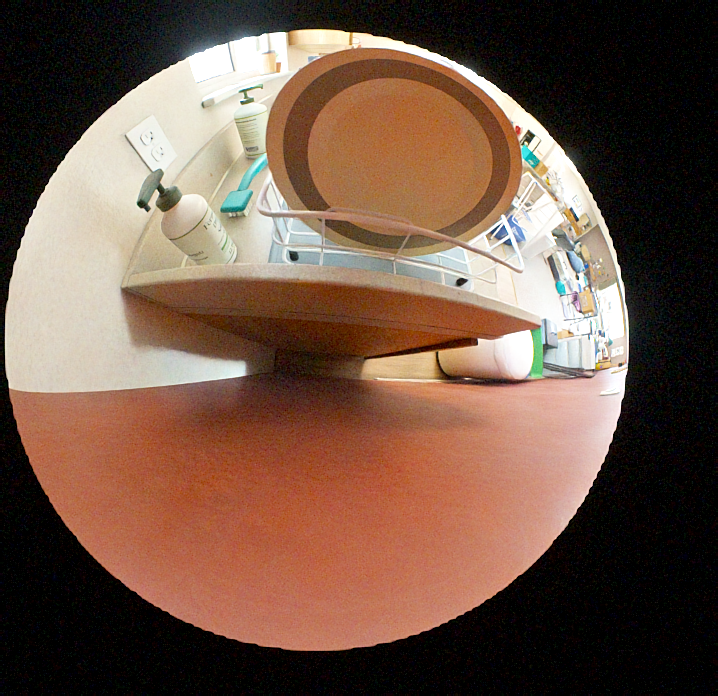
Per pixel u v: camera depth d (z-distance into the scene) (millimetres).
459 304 149
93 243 93
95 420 72
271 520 55
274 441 145
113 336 154
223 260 236
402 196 150
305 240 260
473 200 116
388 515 59
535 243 972
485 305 146
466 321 195
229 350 535
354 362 1145
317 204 166
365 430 191
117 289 152
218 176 276
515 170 53
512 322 160
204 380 402
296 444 144
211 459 95
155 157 117
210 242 193
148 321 221
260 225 270
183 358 321
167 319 267
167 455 82
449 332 265
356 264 255
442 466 98
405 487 81
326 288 159
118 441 68
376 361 1145
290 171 127
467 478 75
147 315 218
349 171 133
